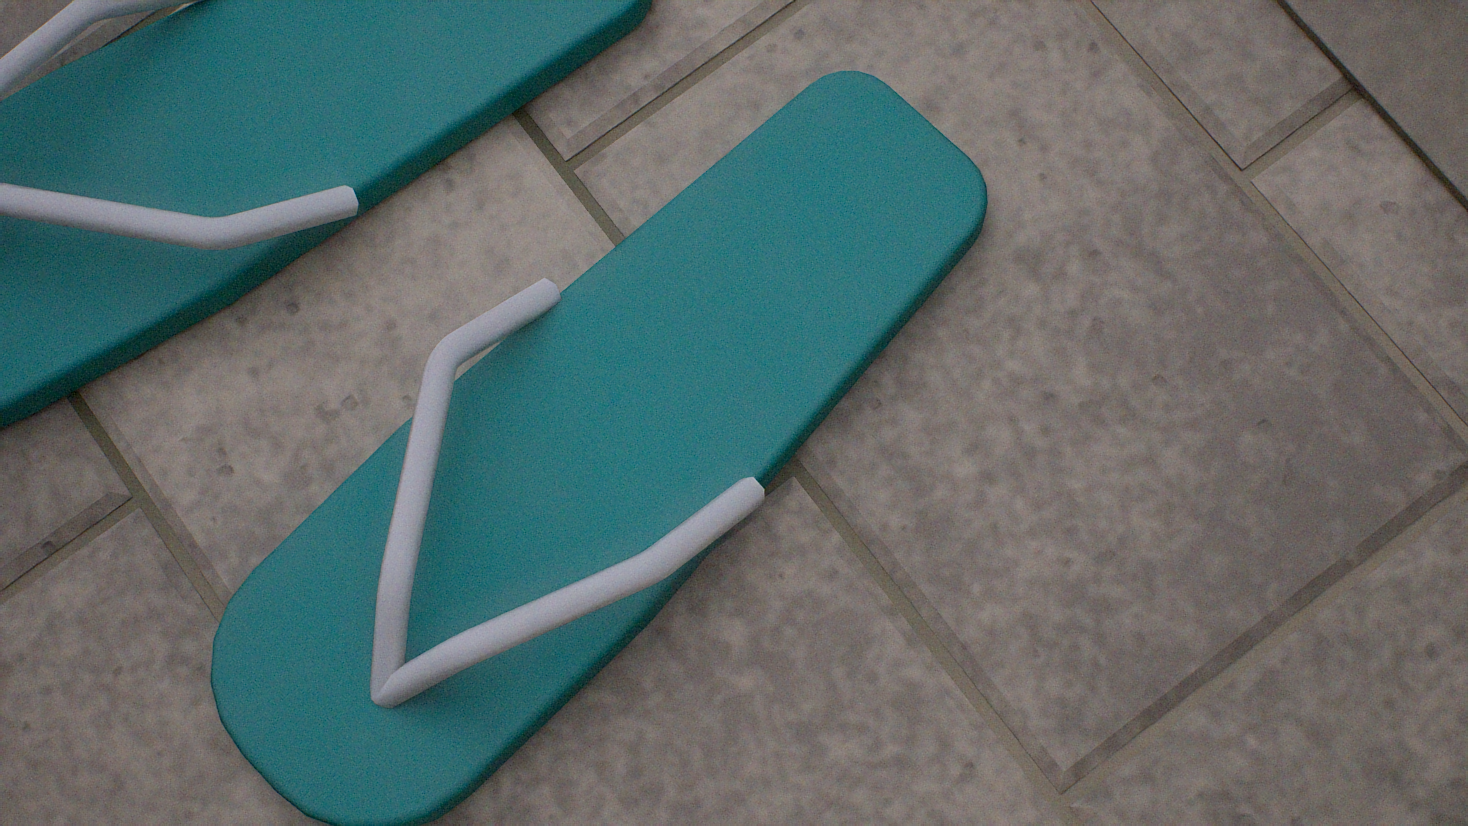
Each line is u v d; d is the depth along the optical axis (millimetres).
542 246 565
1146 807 517
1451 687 521
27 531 552
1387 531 533
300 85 563
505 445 534
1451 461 535
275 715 518
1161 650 527
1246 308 549
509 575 525
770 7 581
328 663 521
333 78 563
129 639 542
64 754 535
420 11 567
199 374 560
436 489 531
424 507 504
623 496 528
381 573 498
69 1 592
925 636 535
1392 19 563
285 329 562
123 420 558
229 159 559
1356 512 533
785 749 526
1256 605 529
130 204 532
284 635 524
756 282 541
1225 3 572
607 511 528
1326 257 554
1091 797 520
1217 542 533
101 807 531
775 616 535
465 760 513
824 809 521
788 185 548
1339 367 543
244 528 548
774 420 531
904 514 540
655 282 543
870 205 545
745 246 544
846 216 545
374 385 557
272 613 525
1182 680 525
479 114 561
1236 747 520
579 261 563
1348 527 533
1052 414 545
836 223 544
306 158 558
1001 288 554
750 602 536
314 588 526
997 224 559
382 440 553
